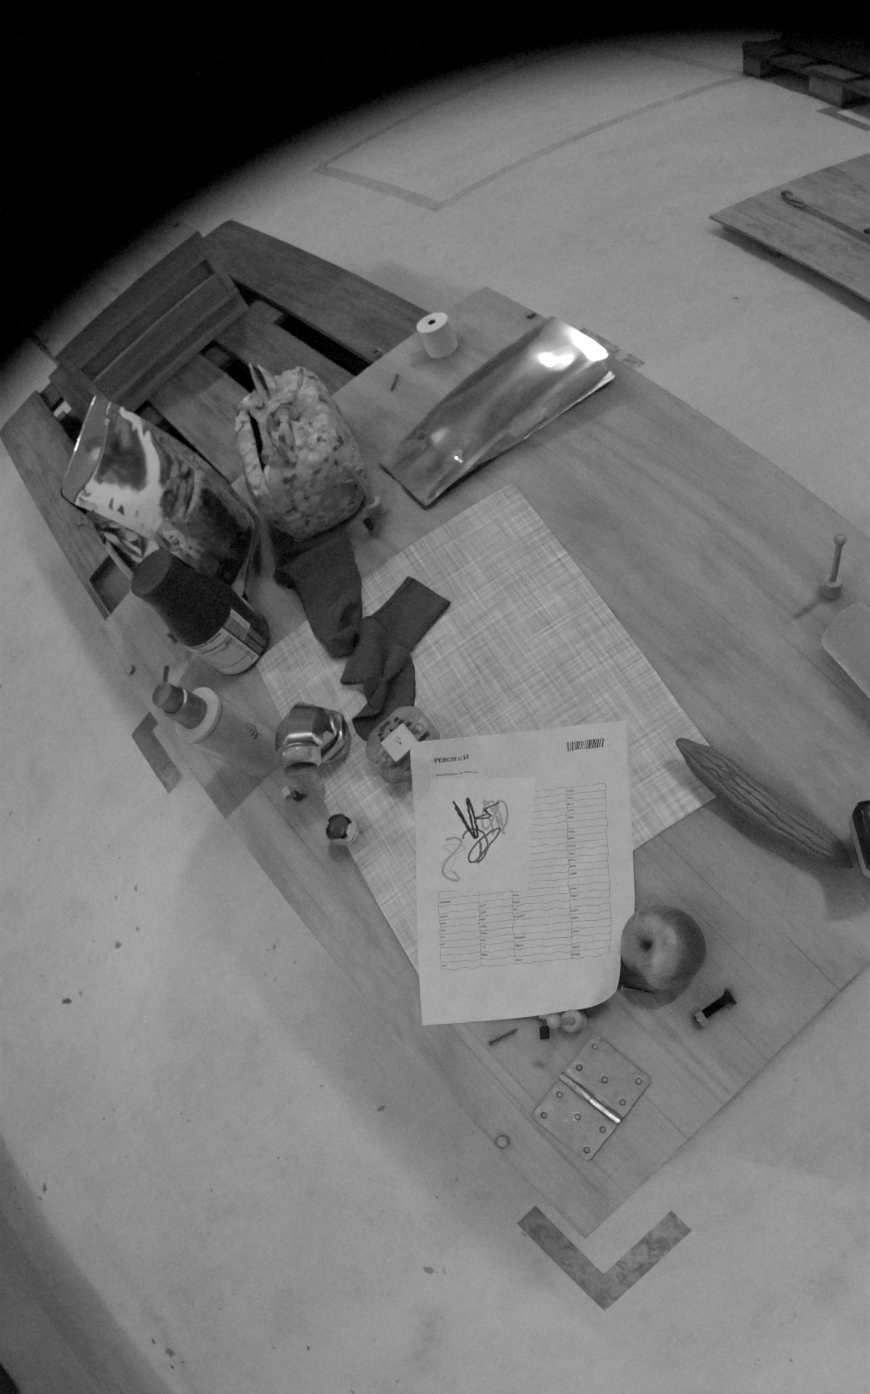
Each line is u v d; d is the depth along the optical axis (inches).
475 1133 59.70
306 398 28.14
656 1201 59.45
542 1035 31.91
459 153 63.80
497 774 32.56
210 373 44.86
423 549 33.00
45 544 62.22
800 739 32.60
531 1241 59.42
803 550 32.89
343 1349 59.21
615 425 33.21
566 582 32.86
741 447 33.10
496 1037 32.32
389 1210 59.56
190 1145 59.84
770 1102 59.61
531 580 32.88
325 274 45.11
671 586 32.87
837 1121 59.53
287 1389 59.11
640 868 32.48
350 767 32.68
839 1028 59.74
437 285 62.61
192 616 27.59
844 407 61.47
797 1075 59.66
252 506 33.32
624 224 62.69
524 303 62.31
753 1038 32.24
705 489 33.03
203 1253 59.54
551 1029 32.31
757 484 33.02
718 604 32.82
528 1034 32.31
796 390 61.57
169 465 24.92
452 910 32.41
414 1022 32.36
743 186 62.86
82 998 60.35
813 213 60.01
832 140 63.25
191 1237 59.59
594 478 33.10
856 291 59.60
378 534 33.13
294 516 30.20
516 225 62.89
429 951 32.37
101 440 21.21
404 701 32.62
